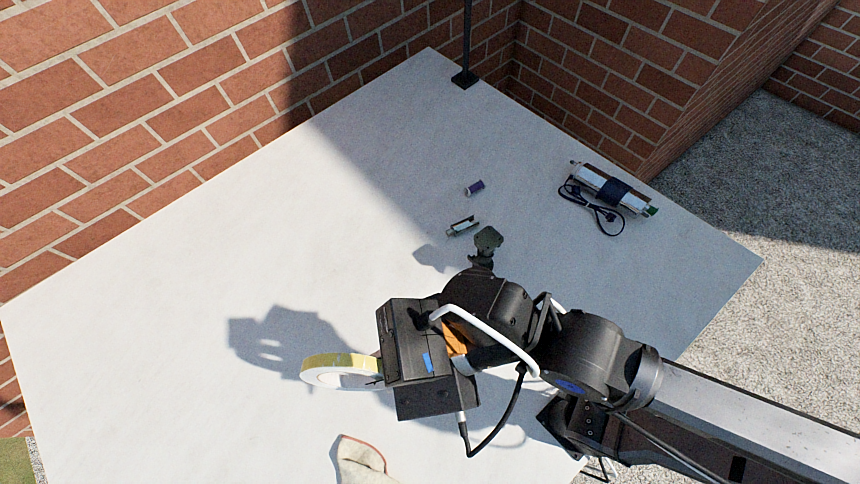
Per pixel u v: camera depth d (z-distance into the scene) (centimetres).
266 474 56.0
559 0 114.3
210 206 80.9
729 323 151.0
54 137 68.2
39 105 63.7
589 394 24.8
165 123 79.0
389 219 75.7
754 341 147.1
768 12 87.7
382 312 25.4
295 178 82.7
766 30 102.0
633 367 23.5
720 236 68.5
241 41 77.3
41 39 58.3
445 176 79.8
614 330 24.6
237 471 56.5
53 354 67.6
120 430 60.5
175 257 75.4
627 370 23.4
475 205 75.7
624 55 109.3
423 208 76.4
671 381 23.3
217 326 67.7
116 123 73.1
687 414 22.3
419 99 91.6
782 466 20.7
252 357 64.5
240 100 86.1
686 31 93.1
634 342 24.2
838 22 170.1
